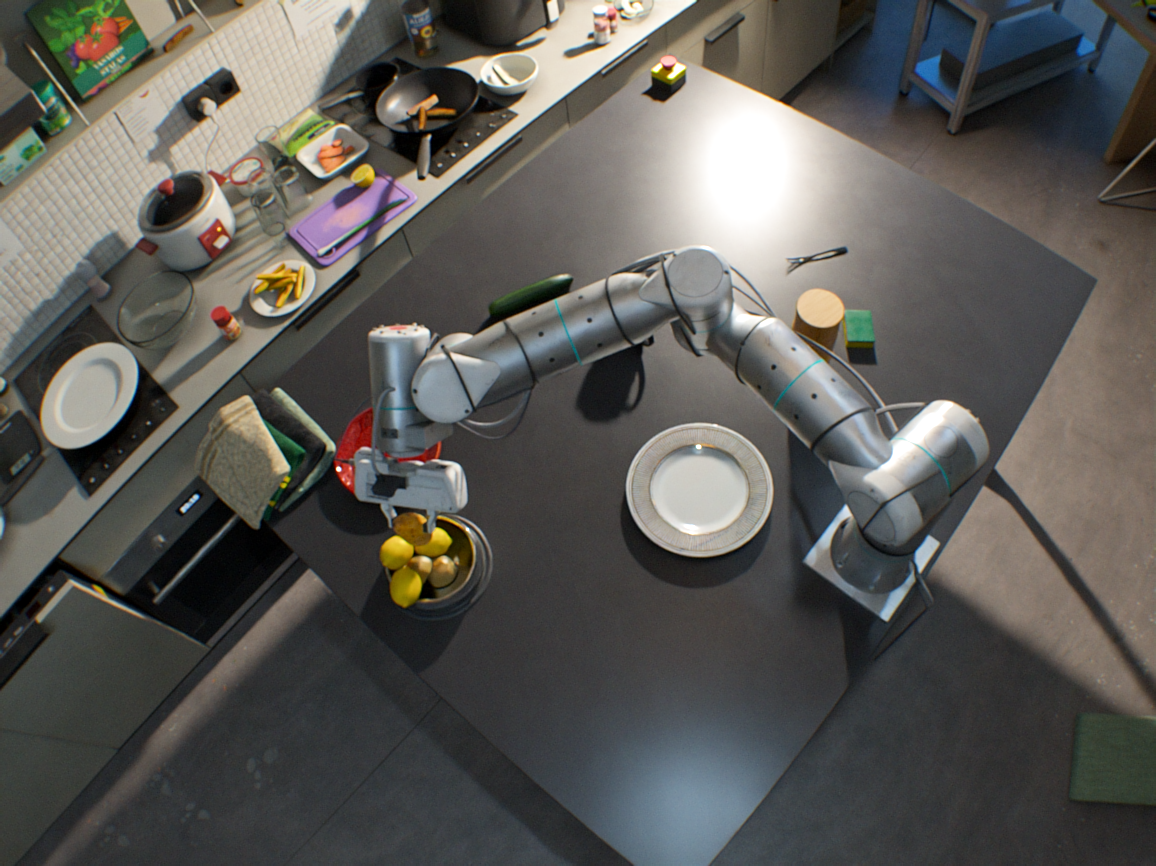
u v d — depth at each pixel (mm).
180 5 1662
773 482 1519
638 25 2219
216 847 2041
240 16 1647
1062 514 2337
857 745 2078
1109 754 1931
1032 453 2447
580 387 1652
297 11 1934
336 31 2078
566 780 1288
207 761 2170
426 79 2083
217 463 1597
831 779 2040
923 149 3137
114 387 1664
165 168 1904
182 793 2123
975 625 2203
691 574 1446
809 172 1901
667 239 1824
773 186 1884
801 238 1800
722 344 1184
